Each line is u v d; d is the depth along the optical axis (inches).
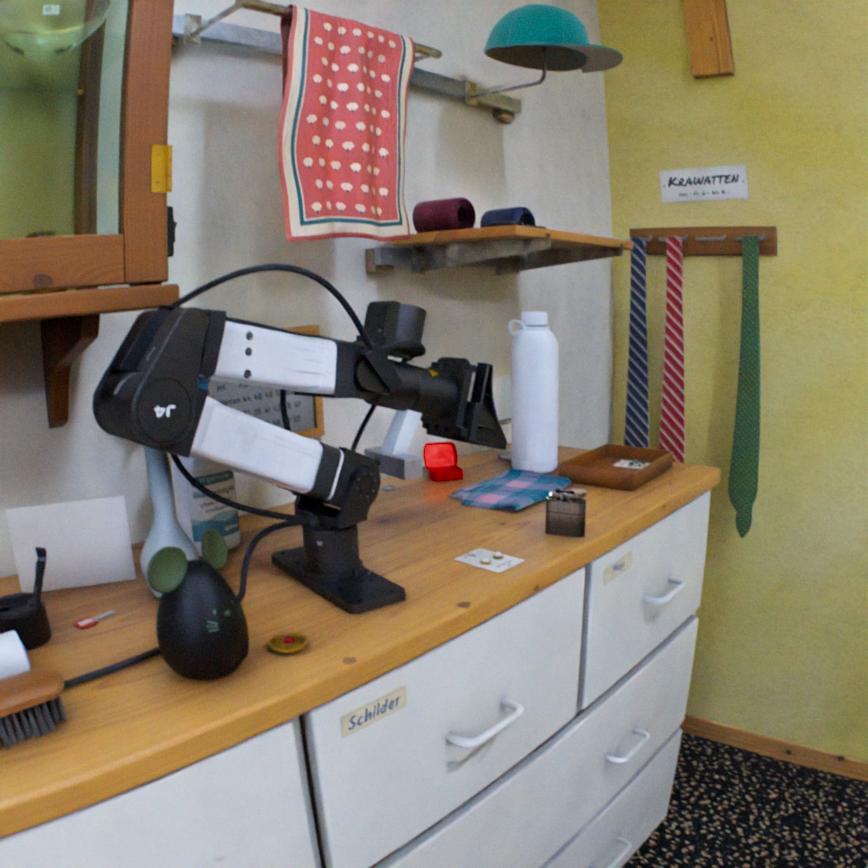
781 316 60.79
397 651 26.04
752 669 67.50
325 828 24.59
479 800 32.25
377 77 36.65
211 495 29.83
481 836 32.55
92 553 30.67
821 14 50.84
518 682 32.88
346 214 36.19
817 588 61.77
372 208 36.74
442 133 51.38
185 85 35.56
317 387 28.88
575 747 38.62
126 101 24.13
